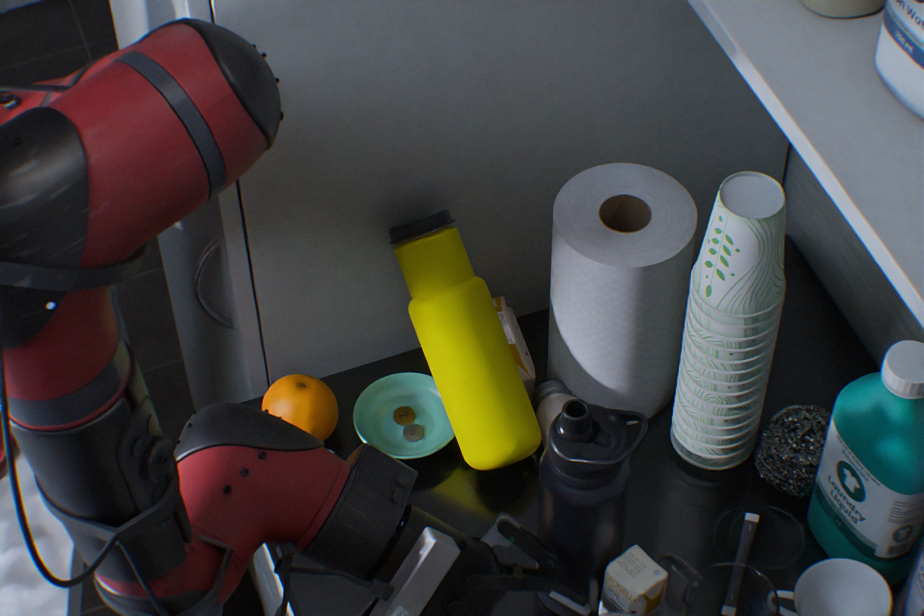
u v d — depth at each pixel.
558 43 1.560
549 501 1.452
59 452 1.131
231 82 1.058
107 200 1.027
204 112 1.052
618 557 1.497
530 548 1.442
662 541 1.626
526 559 1.616
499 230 1.719
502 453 1.622
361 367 1.756
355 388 1.739
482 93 1.571
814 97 1.245
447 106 1.567
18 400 1.100
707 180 1.781
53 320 1.049
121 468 1.161
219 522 1.348
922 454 1.438
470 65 1.540
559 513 1.452
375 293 1.720
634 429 1.705
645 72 1.629
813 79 1.257
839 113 1.235
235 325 1.717
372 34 1.471
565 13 1.536
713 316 1.513
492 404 1.617
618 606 1.506
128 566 1.238
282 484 1.389
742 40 1.283
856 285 1.748
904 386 1.402
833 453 1.523
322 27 1.445
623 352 1.620
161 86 1.047
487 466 1.633
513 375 1.632
